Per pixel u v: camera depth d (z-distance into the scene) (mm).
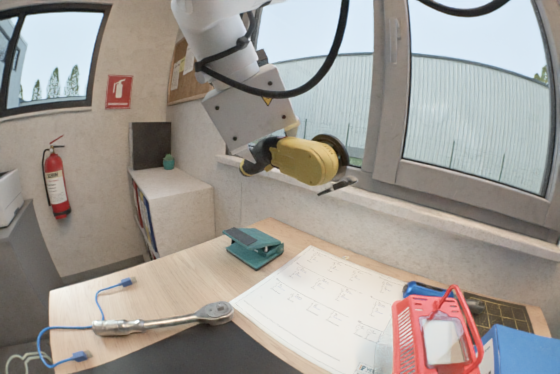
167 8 976
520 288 210
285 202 662
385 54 388
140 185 810
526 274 204
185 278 350
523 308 174
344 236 543
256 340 243
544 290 146
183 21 150
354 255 506
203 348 208
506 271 250
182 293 308
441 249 373
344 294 360
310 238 585
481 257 303
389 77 396
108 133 979
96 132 901
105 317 186
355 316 300
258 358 210
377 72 430
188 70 979
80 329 133
